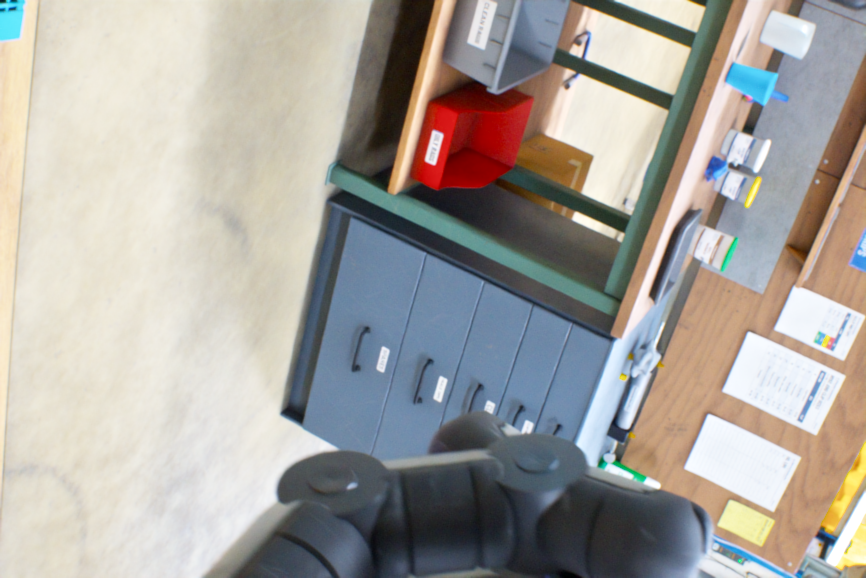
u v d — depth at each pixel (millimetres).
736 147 2933
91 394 2557
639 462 3673
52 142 2074
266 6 2508
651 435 3620
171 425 2959
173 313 2727
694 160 2679
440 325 3154
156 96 2296
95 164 2216
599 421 3266
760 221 3223
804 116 3067
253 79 2593
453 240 3036
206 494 3331
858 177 3057
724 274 3326
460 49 2916
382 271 3178
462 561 234
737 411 3457
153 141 2355
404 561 232
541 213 3470
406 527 230
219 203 2698
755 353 3363
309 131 2938
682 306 3483
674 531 222
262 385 3354
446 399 3231
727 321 3373
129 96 2218
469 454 243
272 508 228
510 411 3148
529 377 3082
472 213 3351
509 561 239
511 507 233
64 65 2012
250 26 2487
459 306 3105
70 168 2153
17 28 620
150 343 2692
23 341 2251
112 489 2824
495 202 3455
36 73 1957
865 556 7884
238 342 3098
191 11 2275
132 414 2757
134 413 2764
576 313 2998
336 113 3027
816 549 7908
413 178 3100
